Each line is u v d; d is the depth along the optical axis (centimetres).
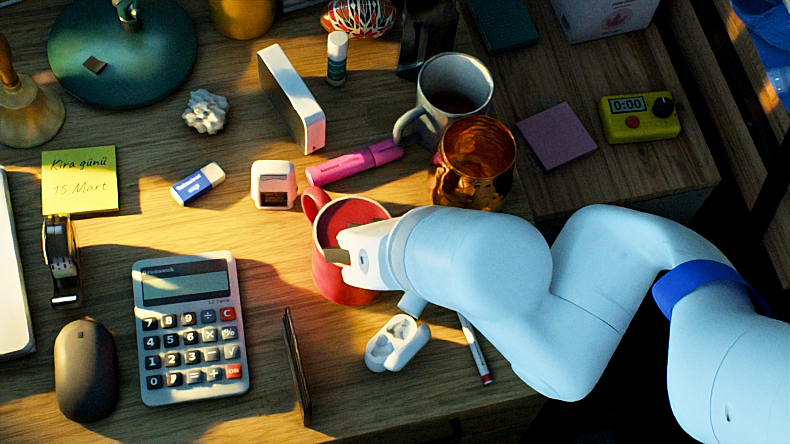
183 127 121.7
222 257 114.0
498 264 73.0
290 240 116.8
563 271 76.6
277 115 123.3
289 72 117.2
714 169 139.9
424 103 115.0
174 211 117.2
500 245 73.0
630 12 143.3
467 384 111.5
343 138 122.7
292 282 114.8
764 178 136.7
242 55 126.4
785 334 61.5
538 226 138.0
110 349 107.7
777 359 59.9
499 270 73.0
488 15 145.6
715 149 209.9
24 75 116.7
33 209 116.1
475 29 146.4
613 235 76.2
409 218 84.3
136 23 122.0
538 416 188.5
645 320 197.8
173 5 126.3
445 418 111.4
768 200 133.0
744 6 132.6
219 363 109.0
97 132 120.6
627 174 138.6
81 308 111.8
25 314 108.7
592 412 189.5
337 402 109.6
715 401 62.0
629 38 147.8
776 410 58.4
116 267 114.0
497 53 145.0
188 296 111.8
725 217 199.2
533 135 138.8
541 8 148.8
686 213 147.2
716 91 144.2
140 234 115.8
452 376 111.7
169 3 126.2
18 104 115.2
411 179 121.1
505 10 146.2
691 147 141.1
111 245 115.0
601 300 75.6
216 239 116.2
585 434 187.8
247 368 109.1
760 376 59.9
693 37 147.4
